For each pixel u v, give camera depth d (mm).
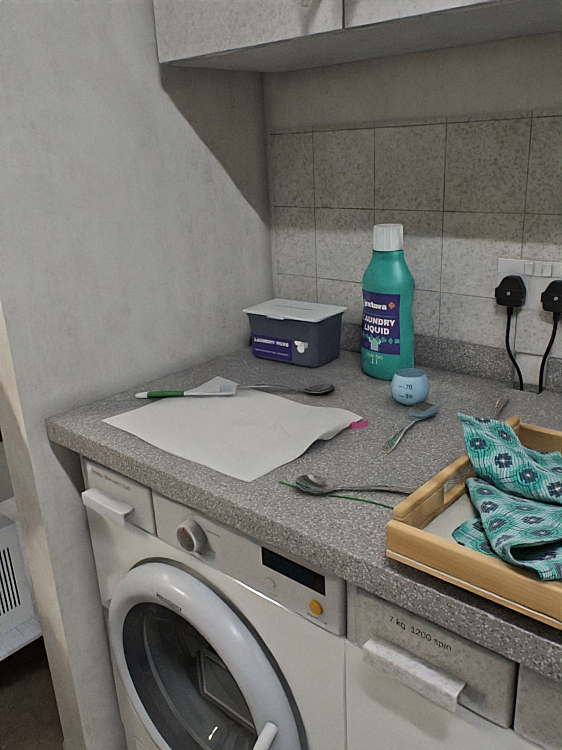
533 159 1062
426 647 740
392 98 1203
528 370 1175
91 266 1164
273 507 817
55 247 1106
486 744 726
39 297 1101
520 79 1048
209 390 1222
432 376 1240
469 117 1112
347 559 722
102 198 1155
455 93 1123
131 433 1054
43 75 1036
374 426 1035
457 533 689
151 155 1215
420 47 1089
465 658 706
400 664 742
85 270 1157
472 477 788
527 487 721
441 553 626
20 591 1606
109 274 1195
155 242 1259
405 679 740
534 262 1105
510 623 604
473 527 698
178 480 904
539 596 567
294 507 815
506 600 592
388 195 1257
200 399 1181
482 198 1136
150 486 958
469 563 607
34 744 1567
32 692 1720
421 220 1225
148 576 1061
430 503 705
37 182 1061
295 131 1361
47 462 1172
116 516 1092
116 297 1216
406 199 1234
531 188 1077
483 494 717
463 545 668
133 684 1208
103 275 1186
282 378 1269
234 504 833
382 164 1247
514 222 1111
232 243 1412
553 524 630
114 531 1177
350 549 725
